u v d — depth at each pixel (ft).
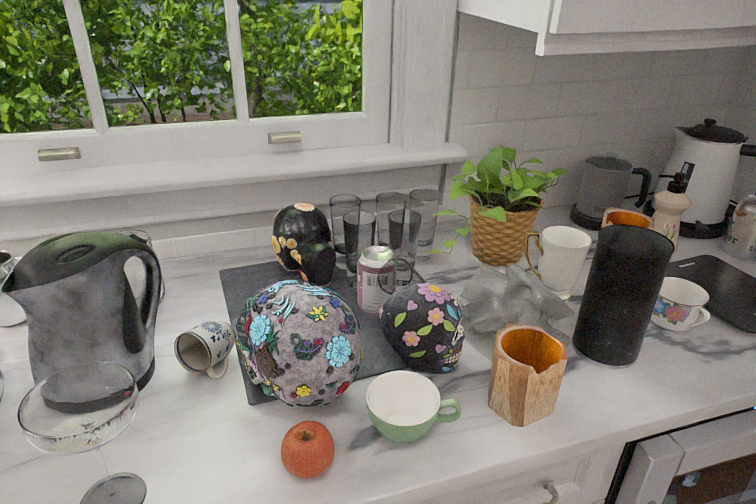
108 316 2.329
